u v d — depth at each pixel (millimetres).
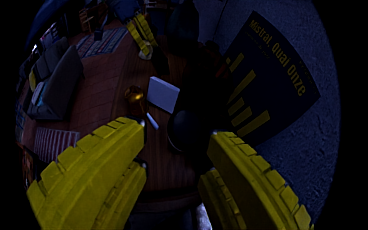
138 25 225
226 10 302
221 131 62
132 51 379
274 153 168
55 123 651
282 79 131
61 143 617
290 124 113
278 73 140
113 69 1299
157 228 96
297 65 80
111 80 1206
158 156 233
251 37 205
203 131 210
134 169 62
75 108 881
